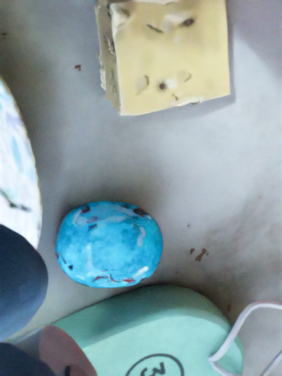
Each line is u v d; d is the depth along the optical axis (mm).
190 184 374
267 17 358
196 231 383
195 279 392
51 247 365
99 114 351
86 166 357
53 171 354
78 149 354
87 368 110
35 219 317
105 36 332
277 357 399
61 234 348
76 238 343
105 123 353
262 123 374
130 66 326
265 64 365
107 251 344
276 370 424
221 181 378
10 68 334
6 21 327
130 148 360
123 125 356
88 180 360
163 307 370
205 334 381
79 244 343
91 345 362
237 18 354
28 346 102
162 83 332
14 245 179
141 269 350
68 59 339
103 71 343
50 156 351
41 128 346
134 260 347
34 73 337
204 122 366
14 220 319
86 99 347
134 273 350
